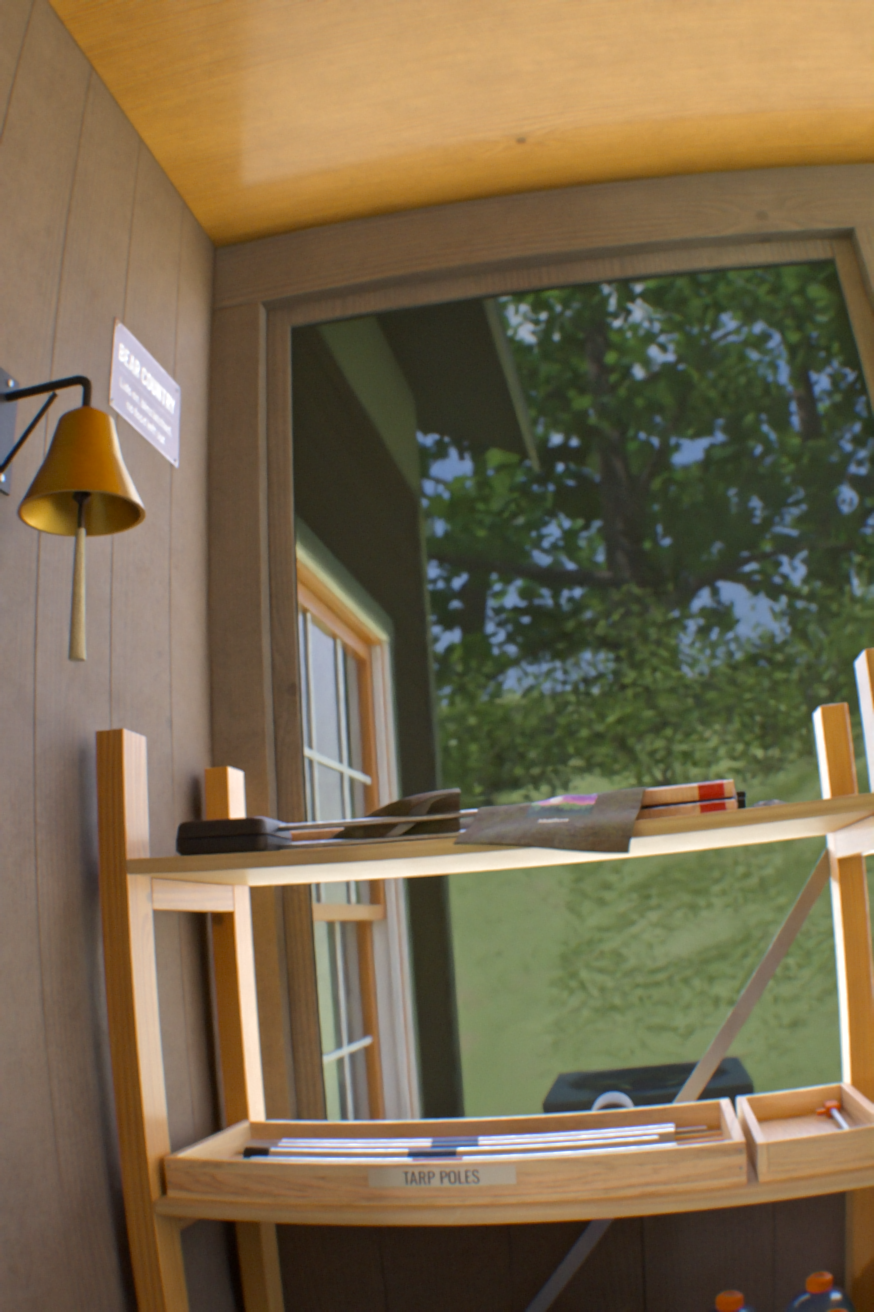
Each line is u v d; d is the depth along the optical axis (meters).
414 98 1.547
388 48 1.429
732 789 1.177
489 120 1.610
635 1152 1.060
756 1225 1.364
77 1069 1.131
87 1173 1.101
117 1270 1.110
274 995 1.583
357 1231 1.465
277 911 1.619
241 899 1.554
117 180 1.478
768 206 1.716
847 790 1.401
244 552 1.747
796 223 1.700
